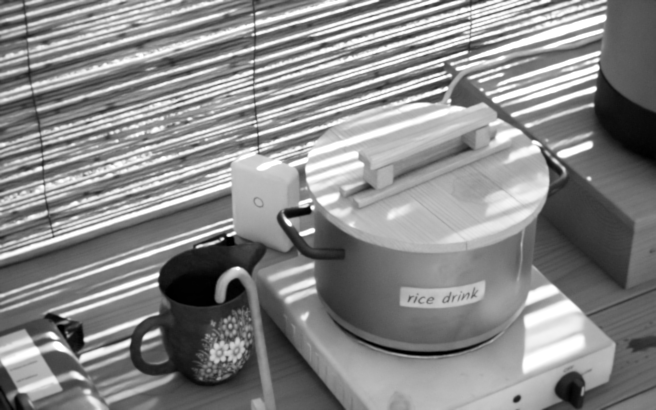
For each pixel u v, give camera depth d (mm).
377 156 1505
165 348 1611
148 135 1795
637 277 1760
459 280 1515
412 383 1552
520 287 1582
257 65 1824
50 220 1786
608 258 1773
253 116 1862
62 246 1809
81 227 1817
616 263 1762
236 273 1324
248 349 1612
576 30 2013
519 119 1848
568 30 2013
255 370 1655
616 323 1718
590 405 1615
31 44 1657
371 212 1512
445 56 1965
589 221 1785
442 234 1485
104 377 1645
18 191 1746
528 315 1635
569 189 1802
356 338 1601
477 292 1532
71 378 1504
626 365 1664
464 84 1926
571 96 1888
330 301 1595
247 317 1591
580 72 1932
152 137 1802
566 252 1817
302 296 1658
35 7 1636
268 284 1680
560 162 1787
